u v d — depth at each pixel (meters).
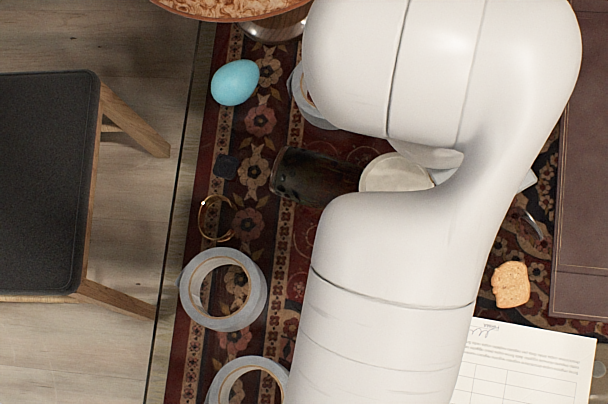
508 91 0.279
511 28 0.278
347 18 0.288
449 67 0.282
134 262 1.941
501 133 0.283
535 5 0.282
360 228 0.305
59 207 1.477
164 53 2.080
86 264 1.544
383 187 0.796
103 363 1.887
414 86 0.287
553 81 0.280
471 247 0.299
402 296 0.299
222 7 0.900
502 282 1.042
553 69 0.279
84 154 1.508
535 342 1.020
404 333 0.302
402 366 0.305
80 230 1.474
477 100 0.283
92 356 1.895
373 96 0.294
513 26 0.278
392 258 0.298
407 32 0.283
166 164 1.996
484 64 0.279
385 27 0.284
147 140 1.863
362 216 0.308
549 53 0.278
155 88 2.057
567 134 1.082
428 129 0.299
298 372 0.330
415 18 0.283
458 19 0.281
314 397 0.320
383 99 0.293
